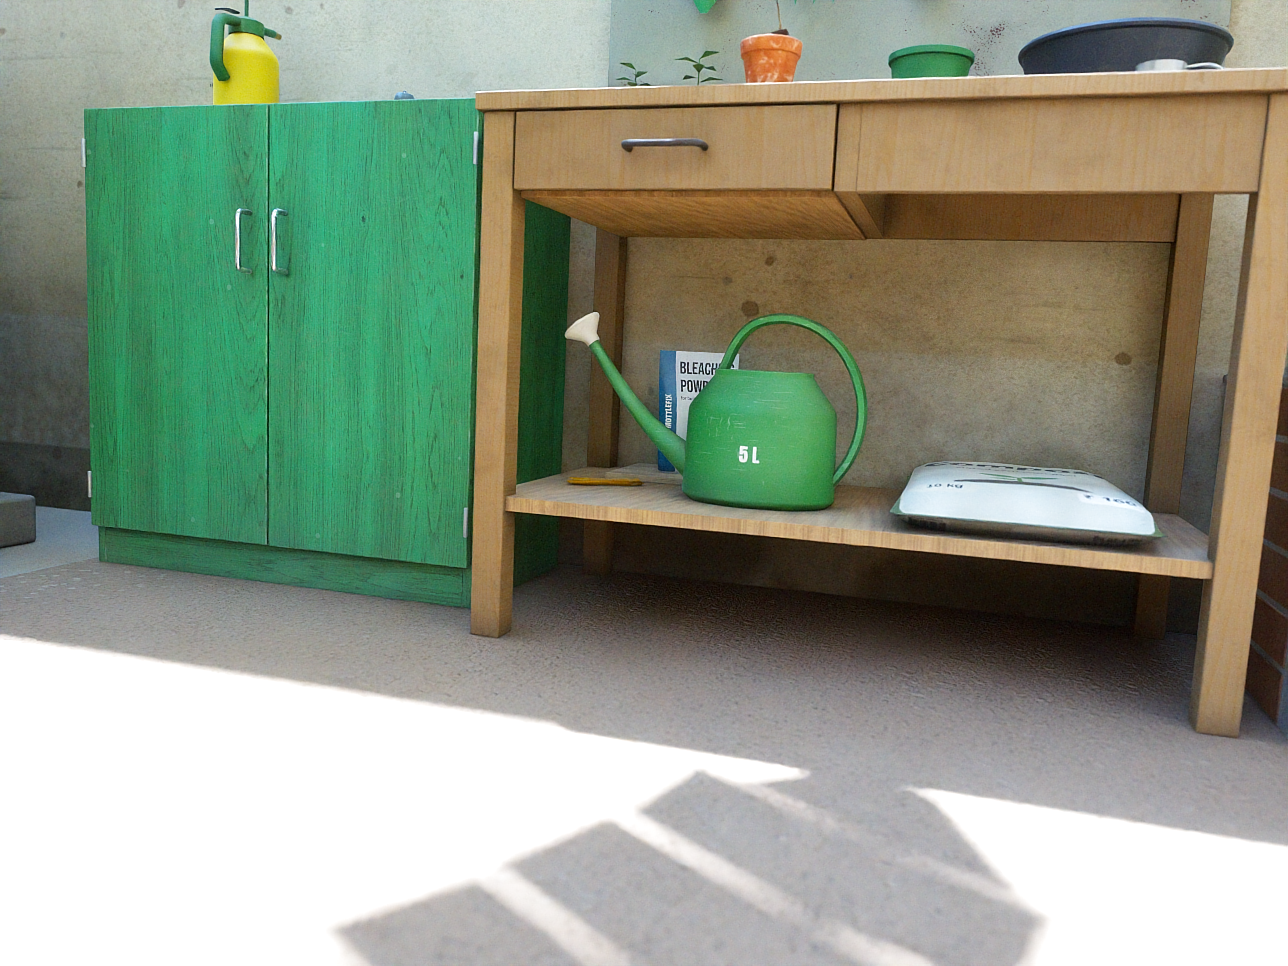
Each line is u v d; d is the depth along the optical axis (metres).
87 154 1.879
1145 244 1.786
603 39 2.029
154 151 1.836
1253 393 1.258
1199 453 1.795
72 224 2.451
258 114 1.766
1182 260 1.710
